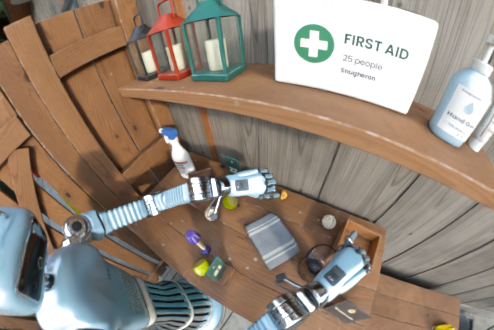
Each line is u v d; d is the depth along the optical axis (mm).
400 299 613
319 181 683
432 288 667
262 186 530
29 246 140
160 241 646
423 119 219
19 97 234
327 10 178
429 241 495
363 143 213
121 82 580
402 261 699
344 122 214
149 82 447
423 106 255
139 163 782
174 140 699
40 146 365
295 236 623
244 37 425
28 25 165
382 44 172
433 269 567
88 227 389
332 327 382
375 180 518
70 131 435
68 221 348
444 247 457
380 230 577
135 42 362
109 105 575
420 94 269
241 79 347
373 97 240
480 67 81
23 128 278
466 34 115
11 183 281
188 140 1016
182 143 1084
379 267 481
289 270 540
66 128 417
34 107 289
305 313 250
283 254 558
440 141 176
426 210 440
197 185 463
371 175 516
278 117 267
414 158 174
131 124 707
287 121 263
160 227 690
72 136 447
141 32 368
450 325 356
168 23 304
